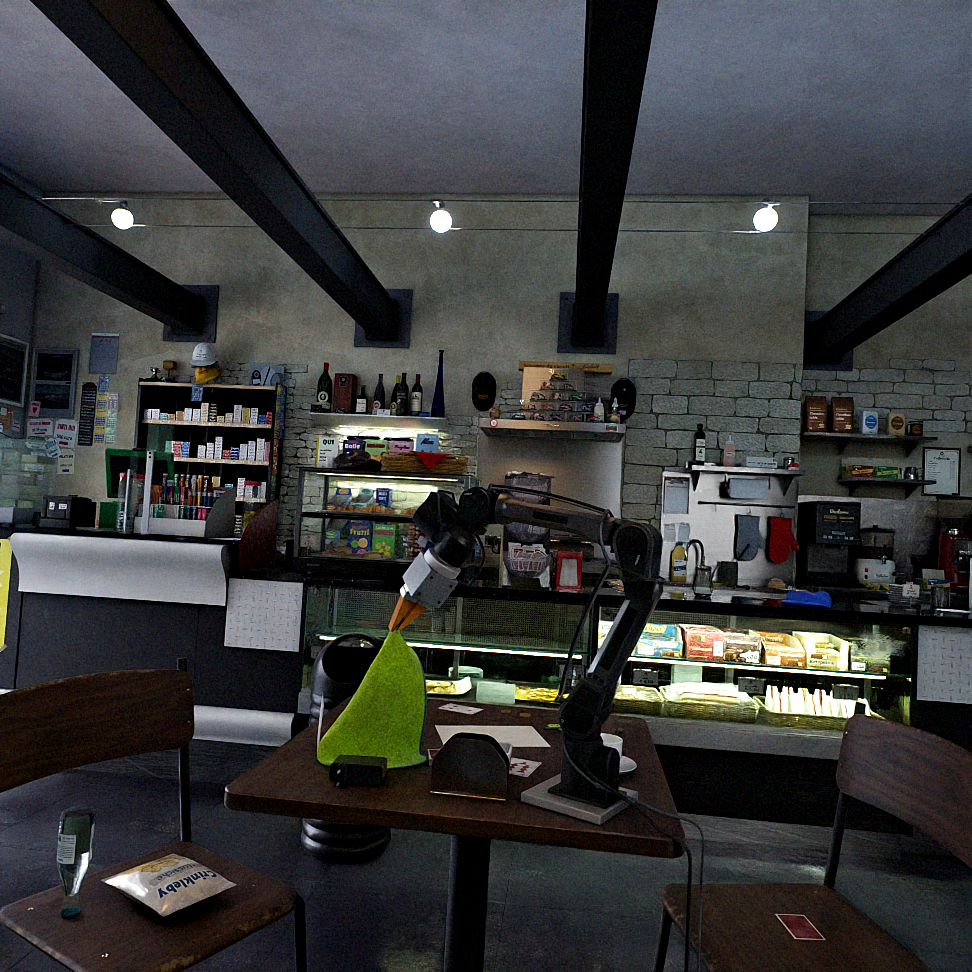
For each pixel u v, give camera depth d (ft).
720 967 4.168
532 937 7.071
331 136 14.724
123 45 6.717
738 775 9.468
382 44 11.782
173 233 17.701
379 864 8.394
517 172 15.789
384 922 7.190
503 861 8.642
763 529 15.777
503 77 12.472
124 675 5.239
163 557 10.177
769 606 9.397
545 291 16.638
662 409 16.173
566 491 16.331
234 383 17.305
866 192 15.813
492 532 16.462
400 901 7.603
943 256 10.923
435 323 16.876
